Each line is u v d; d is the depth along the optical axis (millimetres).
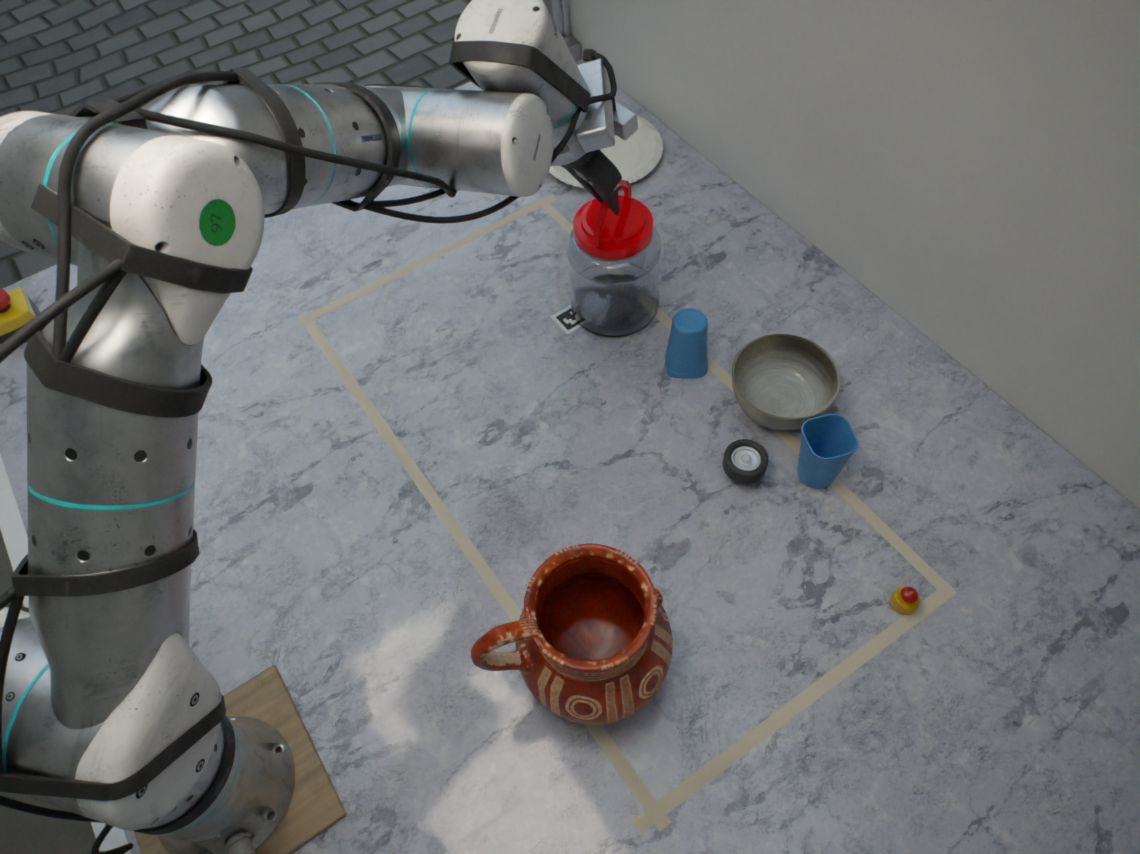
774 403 1213
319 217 1502
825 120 1227
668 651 925
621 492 1155
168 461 562
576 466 1183
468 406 1251
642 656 887
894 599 1033
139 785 585
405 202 858
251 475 1204
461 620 1065
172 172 499
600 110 918
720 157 1495
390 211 830
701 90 1444
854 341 1280
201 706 644
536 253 1422
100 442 531
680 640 1035
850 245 1319
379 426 1239
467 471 1188
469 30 817
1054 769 930
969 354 1219
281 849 920
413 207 1504
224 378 1307
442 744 981
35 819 1687
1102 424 1080
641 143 1567
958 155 1059
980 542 1085
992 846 892
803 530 1109
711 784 941
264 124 646
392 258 1434
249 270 572
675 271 1381
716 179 1501
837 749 954
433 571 1105
